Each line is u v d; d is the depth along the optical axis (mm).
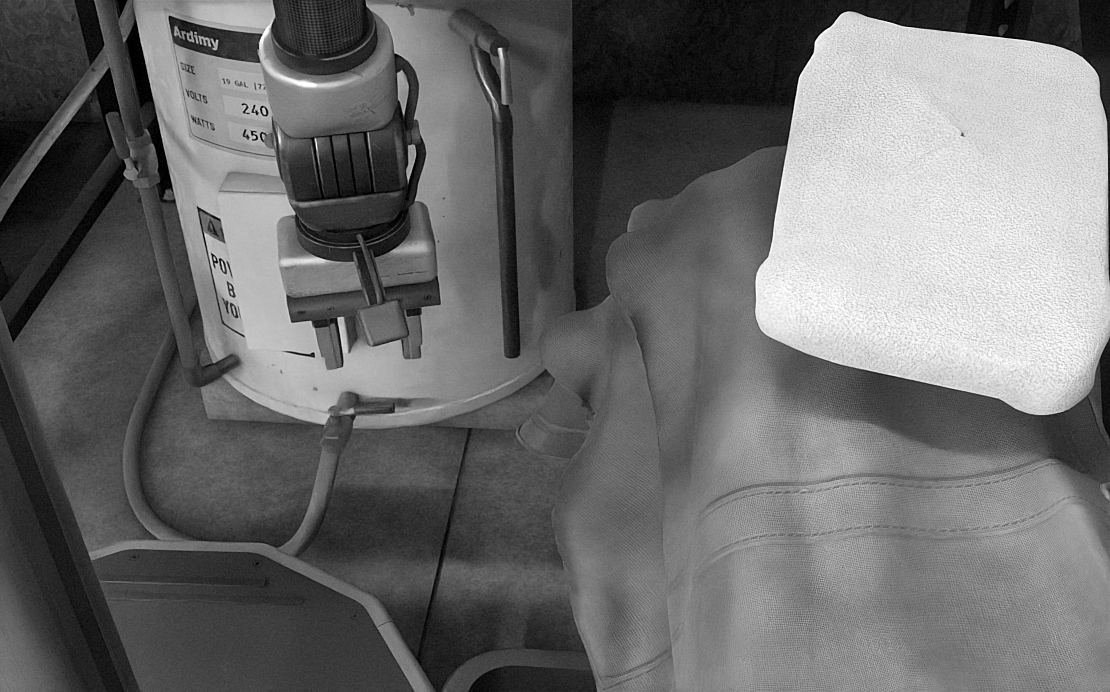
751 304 851
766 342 838
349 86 710
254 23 1320
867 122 843
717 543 770
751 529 763
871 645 700
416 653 1522
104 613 850
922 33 935
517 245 1583
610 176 2354
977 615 726
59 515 776
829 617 721
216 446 1805
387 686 1166
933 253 774
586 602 914
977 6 1978
